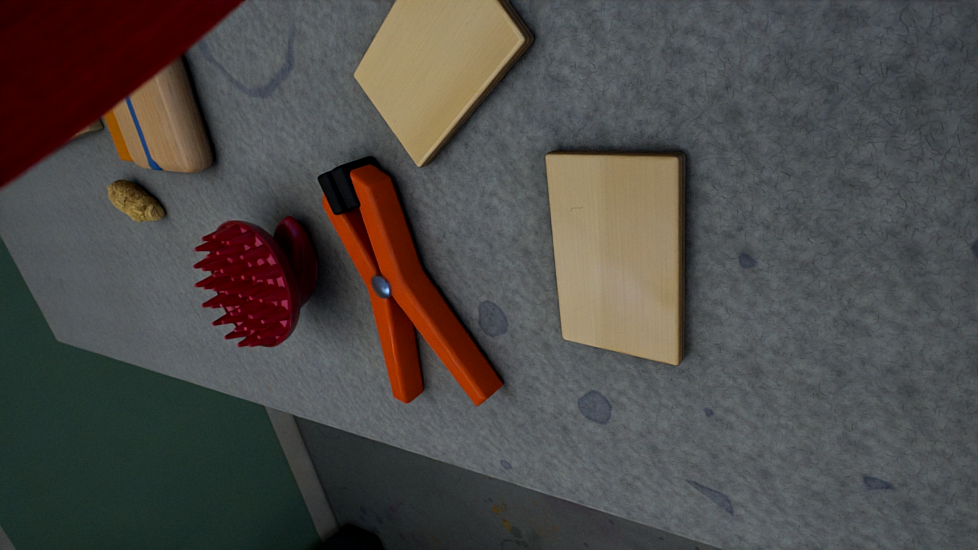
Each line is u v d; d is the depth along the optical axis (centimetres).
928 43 14.8
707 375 22.6
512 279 26.7
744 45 17.3
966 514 19.0
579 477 29.5
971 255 16.1
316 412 44.3
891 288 17.6
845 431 20.2
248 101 33.2
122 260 56.0
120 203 44.9
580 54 20.4
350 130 29.1
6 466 182.4
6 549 183.0
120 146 41.6
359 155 29.5
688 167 19.7
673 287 21.0
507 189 24.7
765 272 19.6
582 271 23.1
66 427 194.7
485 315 28.7
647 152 20.0
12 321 182.6
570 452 29.1
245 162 36.0
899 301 17.6
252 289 32.2
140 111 35.9
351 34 26.4
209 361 53.2
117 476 207.3
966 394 17.5
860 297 18.2
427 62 23.5
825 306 18.9
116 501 207.3
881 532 21.0
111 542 206.4
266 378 47.3
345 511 271.1
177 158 35.8
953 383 17.6
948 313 17.0
